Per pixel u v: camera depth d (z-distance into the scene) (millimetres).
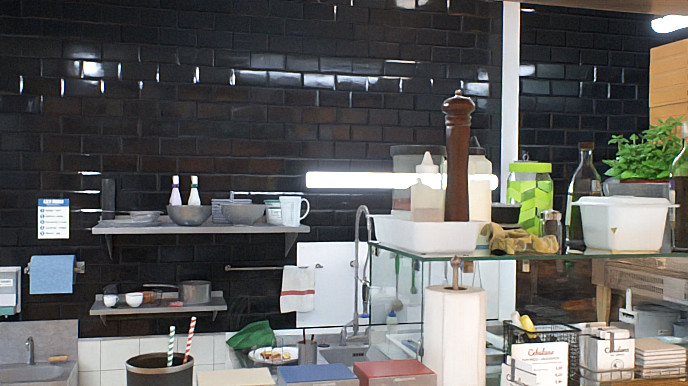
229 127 3816
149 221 3423
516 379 1043
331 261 3979
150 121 3706
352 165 4005
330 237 3978
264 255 3880
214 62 3793
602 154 4207
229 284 3835
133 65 3677
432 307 1149
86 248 3634
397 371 1001
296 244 3930
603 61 4197
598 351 1227
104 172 3653
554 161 4126
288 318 3924
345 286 4004
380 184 3956
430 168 1370
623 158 1679
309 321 3952
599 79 4192
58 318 3606
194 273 3782
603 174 4212
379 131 4042
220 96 3800
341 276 3996
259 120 3860
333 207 3980
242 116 3833
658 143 1805
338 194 3985
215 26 3788
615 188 1742
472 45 4186
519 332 1265
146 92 3698
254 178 3857
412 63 4088
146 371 1016
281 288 3909
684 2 1454
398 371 1001
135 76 3681
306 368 1012
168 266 3746
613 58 4215
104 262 3659
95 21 3625
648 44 4277
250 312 3867
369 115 4025
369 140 4028
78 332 3633
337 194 3984
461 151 1380
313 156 3944
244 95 3834
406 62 4079
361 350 3903
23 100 3541
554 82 4113
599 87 4193
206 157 3787
